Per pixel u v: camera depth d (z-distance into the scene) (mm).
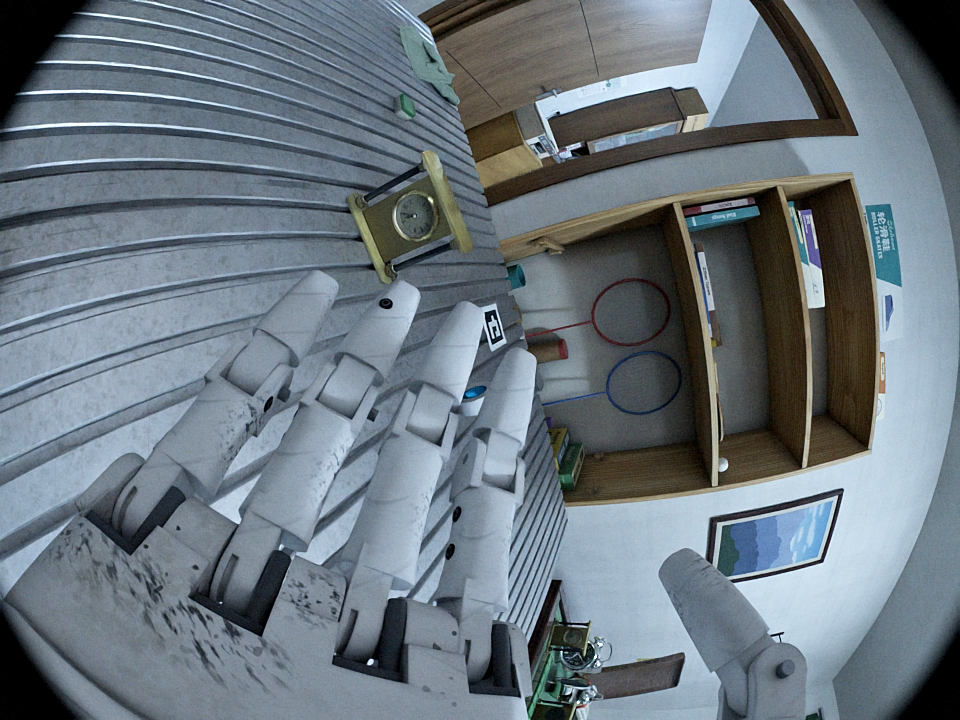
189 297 164
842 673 702
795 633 914
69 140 61
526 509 598
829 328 695
